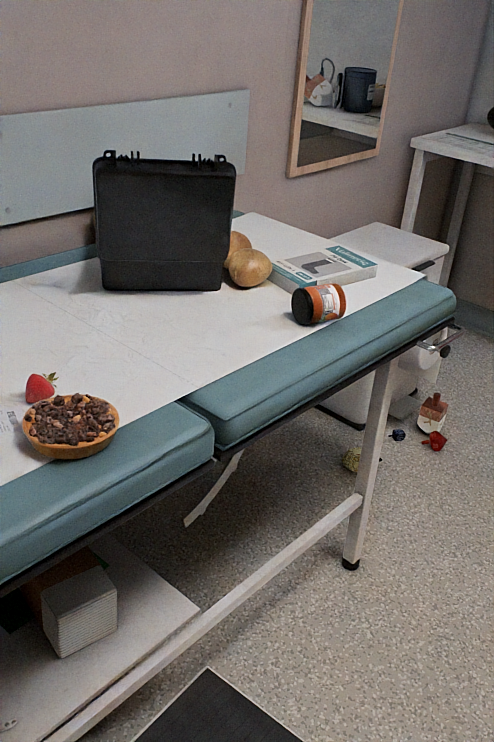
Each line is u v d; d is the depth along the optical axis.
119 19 1.431
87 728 1.130
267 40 1.756
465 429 2.293
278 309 1.321
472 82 2.601
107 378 1.071
